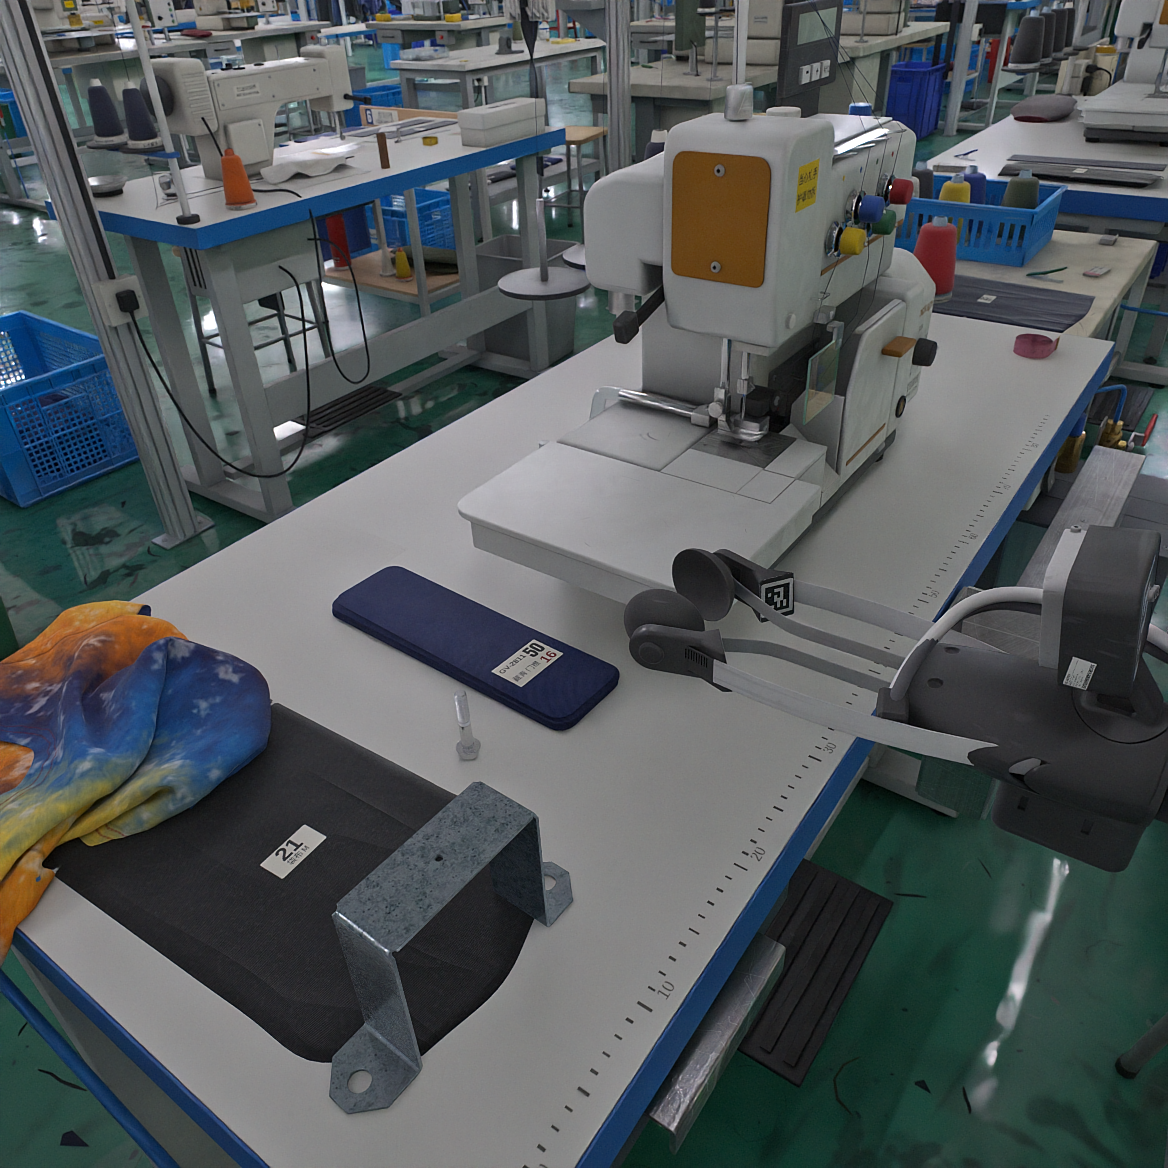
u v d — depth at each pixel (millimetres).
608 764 588
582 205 4252
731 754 591
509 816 439
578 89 3419
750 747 596
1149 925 1328
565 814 556
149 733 591
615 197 669
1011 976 1273
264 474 2228
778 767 581
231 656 644
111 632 685
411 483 907
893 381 834
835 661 662
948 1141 1104
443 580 766
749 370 715
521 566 779
